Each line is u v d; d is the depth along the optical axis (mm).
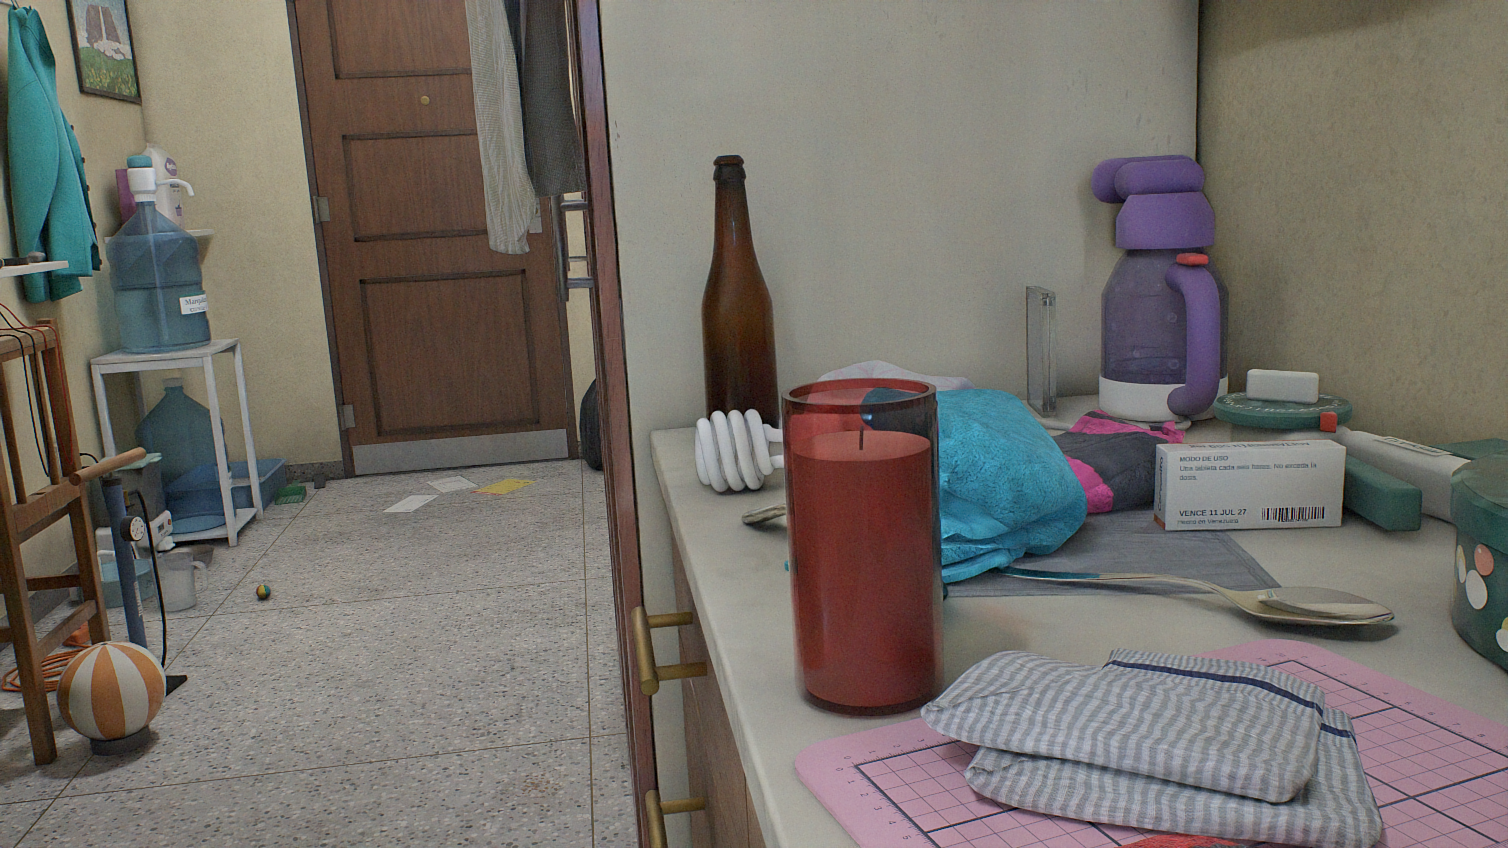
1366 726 435
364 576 3497
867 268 1061
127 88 4237
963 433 610
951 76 1039
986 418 684
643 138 1012
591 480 4501
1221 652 507
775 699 491
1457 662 491
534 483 4503
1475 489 498
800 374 1070
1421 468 681
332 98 4476
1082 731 391
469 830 2065
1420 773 401
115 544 2603
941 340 1083
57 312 3545
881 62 1028
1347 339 900
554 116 1226
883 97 1034
